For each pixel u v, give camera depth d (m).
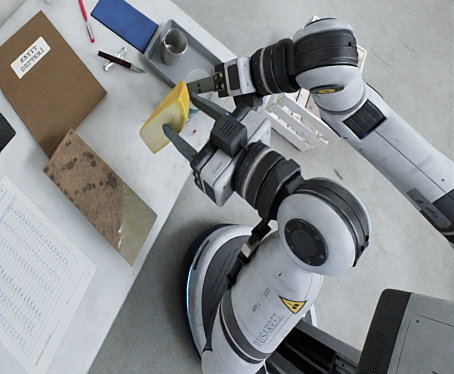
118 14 0.759
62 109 0.645
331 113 0.466
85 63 0.707
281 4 1.760
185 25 0.763
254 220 1.329
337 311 1.228
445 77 1.661
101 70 0.703
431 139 1.525
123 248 0.473
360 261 1.300
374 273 1.287
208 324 0.960
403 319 0.466
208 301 0.982
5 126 0.641
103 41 0.731
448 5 1.846
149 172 0.629
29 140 0.635
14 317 0.526
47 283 0.547
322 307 1.229
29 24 0.712
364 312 1.233
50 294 0.541
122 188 0.505
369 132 0.503
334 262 0.223
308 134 1.324
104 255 0.569
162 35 0.738
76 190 0.497
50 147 0.615
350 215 0.227
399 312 0.478
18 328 0.521
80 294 0.544
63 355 0.512
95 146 0.640
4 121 0.645
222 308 0.373
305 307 0.271
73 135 0.529
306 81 0.329
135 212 0.493
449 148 1.514
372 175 1.438
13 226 0.575
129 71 0.707
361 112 0.489
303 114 1.256
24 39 0.698
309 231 0.232
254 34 1.673
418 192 0.453
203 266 1.017
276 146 1.455
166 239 1.278
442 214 0.434
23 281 0.545
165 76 0.678
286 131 1.419
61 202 0.597
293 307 0.272
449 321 0.413
